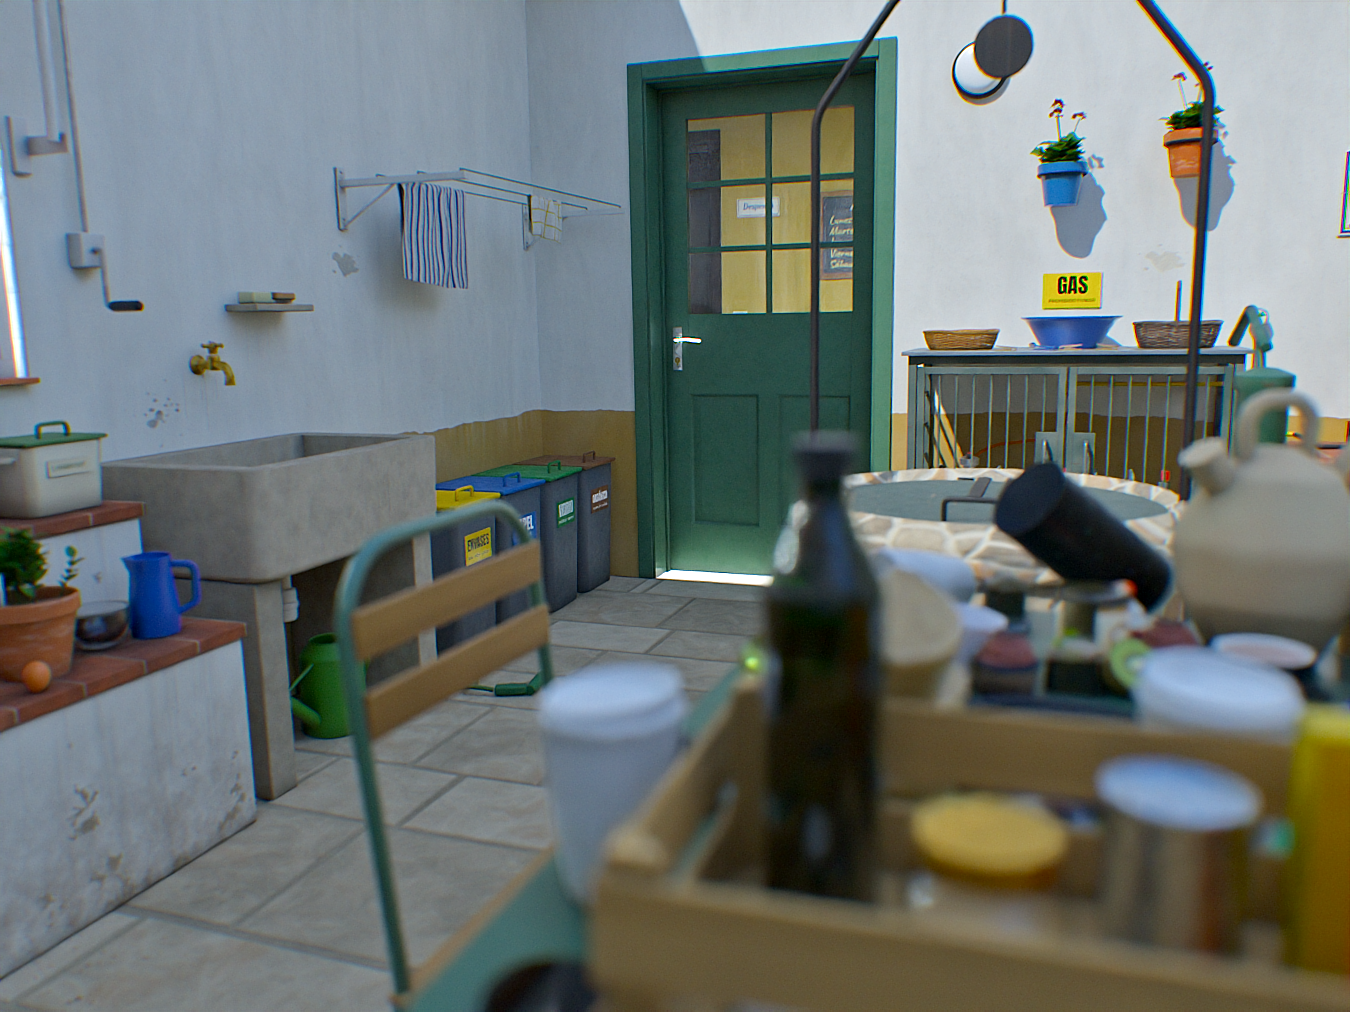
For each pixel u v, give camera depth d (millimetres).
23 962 1914
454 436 4124
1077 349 3596
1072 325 3667
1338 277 3675
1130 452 3992
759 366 4576
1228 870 540
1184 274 3835
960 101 3989
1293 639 1067
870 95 4243
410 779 2681
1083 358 3581
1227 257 3780
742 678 709
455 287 3814
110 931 2027
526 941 646
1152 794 573
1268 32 3629
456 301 4097
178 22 2790
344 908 2092
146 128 2705
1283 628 1061
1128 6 3754
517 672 3502
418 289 3859
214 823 2337
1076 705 983
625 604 4303
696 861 635
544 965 592
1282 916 637
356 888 2166
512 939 648
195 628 2351
